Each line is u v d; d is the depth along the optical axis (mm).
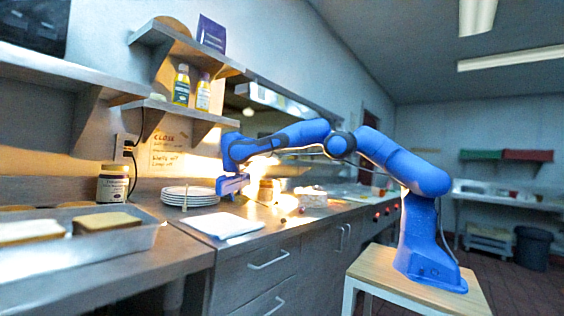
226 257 585
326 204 1241
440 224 764
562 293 2350
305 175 2157
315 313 1051
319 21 2153
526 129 3524
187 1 1150
